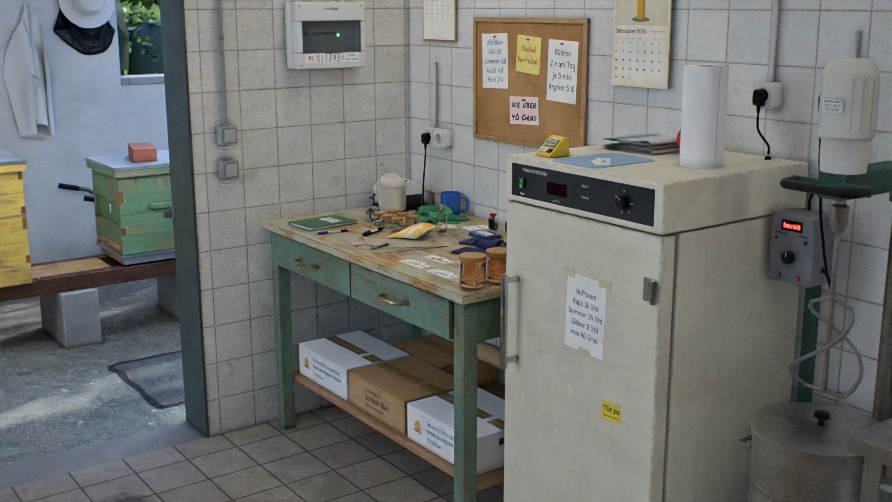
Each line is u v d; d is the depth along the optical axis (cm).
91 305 513.6
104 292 610.4
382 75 422.8
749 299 271.8
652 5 313.9
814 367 278.0
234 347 405.8
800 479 233.9
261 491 360.7
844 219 231.2
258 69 390.1
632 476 267.1
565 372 283.3
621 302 261.7
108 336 529.4
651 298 250.3
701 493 275.2
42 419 423.4
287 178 405.8
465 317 300.8
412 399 352.4
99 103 668.4
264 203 401.9
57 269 520.6
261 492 360.0
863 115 221.9
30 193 653.2
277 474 373.8
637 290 256.5
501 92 380.8
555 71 355.2
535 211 284.4
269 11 388.3
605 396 271.4
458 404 308.9
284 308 402.5
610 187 258.8
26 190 651.4
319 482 367.5
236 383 409.2
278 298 400.7
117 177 508.4
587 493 282.6
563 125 355.7
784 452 235.4
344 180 421.4
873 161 263.6
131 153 531.8
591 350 273.3
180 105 380.9
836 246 234.1
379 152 428.8
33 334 532.8
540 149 288.4
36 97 632.3
